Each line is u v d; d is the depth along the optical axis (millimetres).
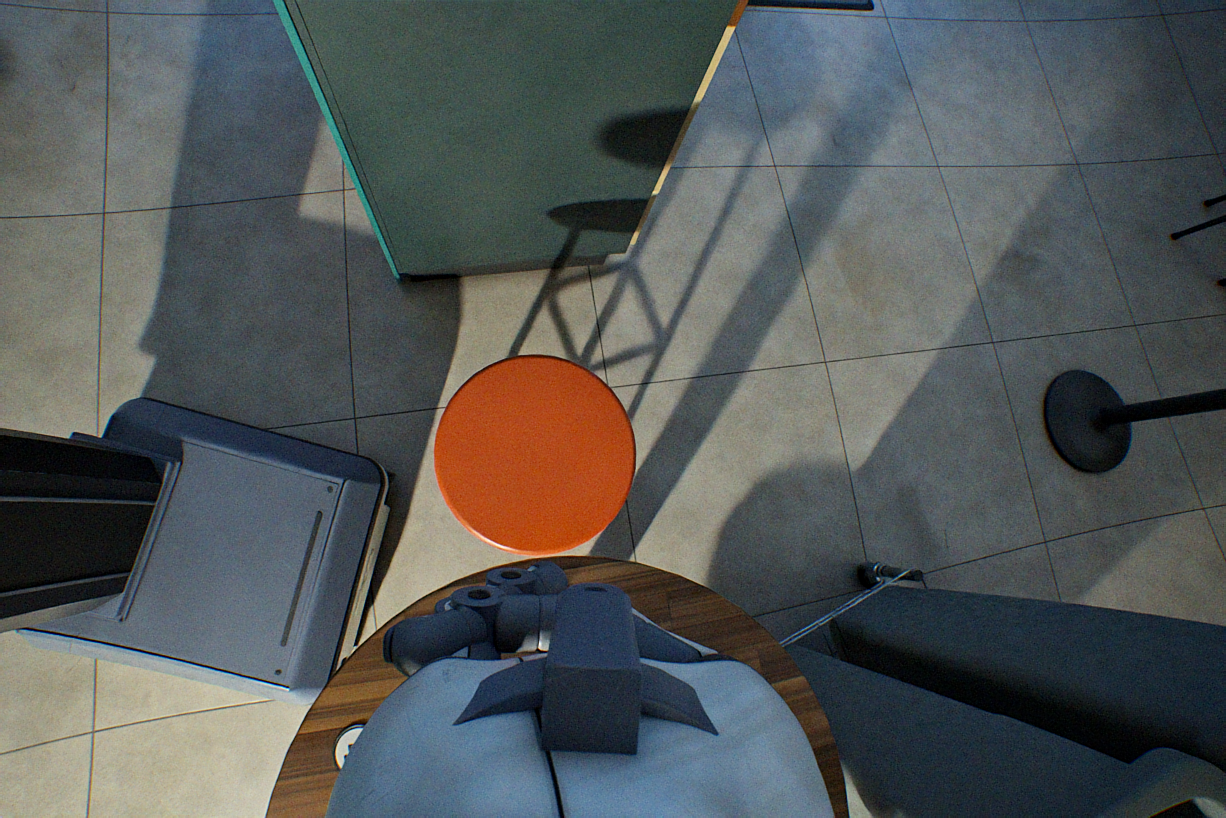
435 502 1270
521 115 826
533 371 903
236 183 1352
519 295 1398
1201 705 546
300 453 1032
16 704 1064
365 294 1343
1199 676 575
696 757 81
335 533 986
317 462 1024
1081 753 546
